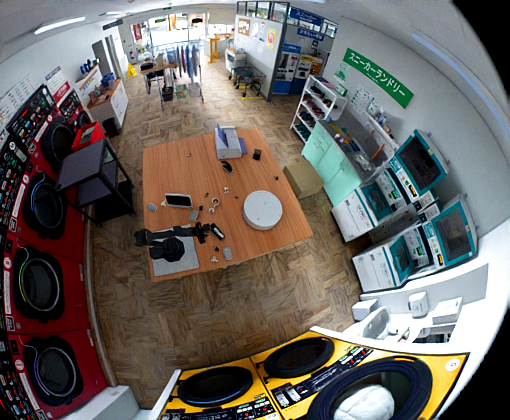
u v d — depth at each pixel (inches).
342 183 84.30
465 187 20.13
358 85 66.11
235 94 158.32
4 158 25.31
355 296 71.35
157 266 50.31
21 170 35.48
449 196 29.87
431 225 33.68
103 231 85.19
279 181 68.38
